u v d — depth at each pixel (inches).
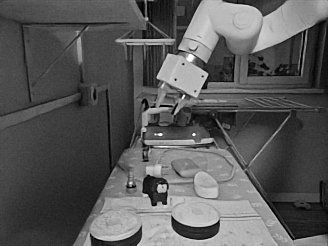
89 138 37.51
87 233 18.33
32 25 19.68
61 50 27.47
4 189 18.00
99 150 43.05
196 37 21.70
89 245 16.94
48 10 15.09
